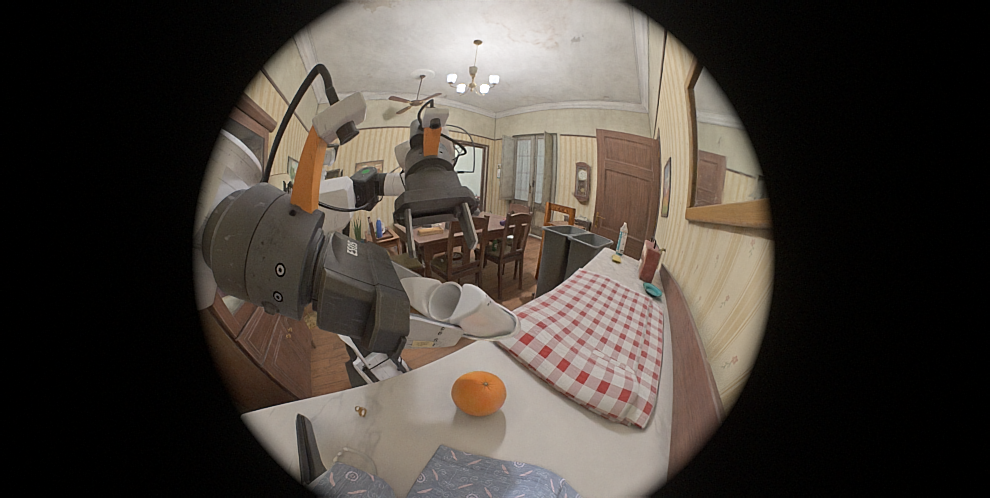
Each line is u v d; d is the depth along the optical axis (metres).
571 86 1.766
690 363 0.104
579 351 0.275
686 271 0.326
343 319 0.082
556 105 2.715
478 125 4.019
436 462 0.093
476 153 5.251
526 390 0.229
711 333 0.098
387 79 1.565
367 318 0.094
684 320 0.201
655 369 0.175
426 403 0.192
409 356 1.165
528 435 0.143
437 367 0.269
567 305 0.438
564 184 3.437
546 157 3.224
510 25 0.621
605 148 1.567
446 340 0.142
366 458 0.067
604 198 1.839
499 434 0.149
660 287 0.512
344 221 0.404
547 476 0.069
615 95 1.429
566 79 1.590
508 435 0.146
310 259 0.069
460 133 3.816
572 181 3.266
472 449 0.122
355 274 0.093
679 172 0.444
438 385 0.232
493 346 0.330
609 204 1.804
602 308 0.414
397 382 0.218
